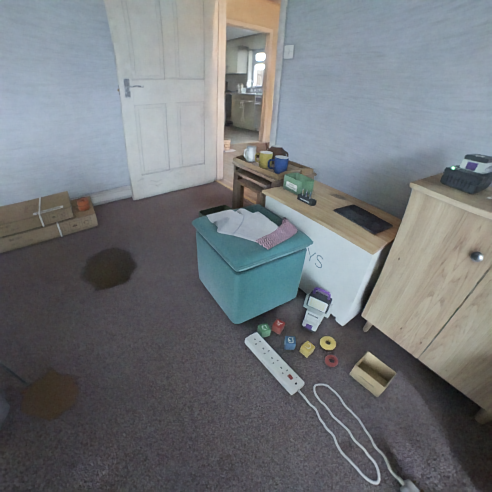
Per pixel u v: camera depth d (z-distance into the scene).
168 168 2.360
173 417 0.813
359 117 1.243
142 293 1.330
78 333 1.073
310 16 1.237
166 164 2.327
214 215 1.215
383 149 1.198
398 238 0.852
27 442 0.705
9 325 1.064
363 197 1.397
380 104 1.122
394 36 0.965
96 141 1.955
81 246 1.662
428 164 1.034
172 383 0.925
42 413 0.768
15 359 0.927
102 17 1.552
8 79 1.452
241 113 6.105
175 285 1.399
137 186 2.250
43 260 1.505
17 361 0.920
